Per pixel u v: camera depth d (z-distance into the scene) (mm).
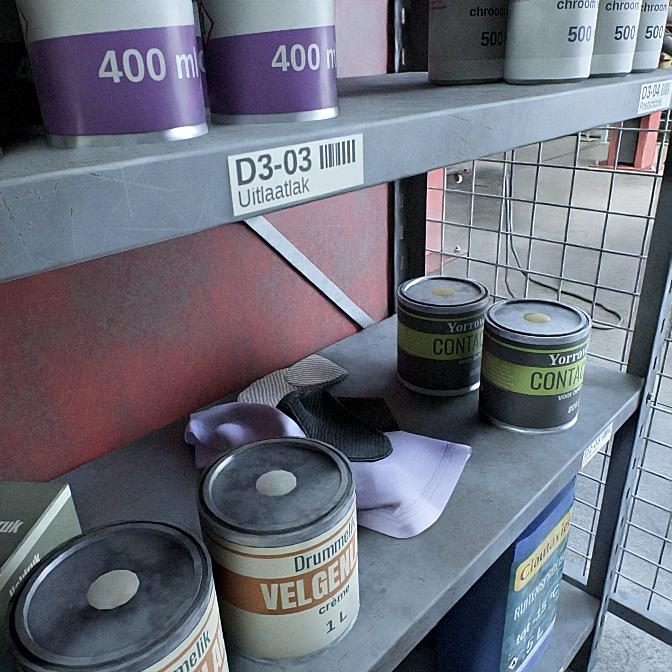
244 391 773
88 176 192
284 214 781
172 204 216
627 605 941
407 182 930
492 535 536
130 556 372
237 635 429
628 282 2527
